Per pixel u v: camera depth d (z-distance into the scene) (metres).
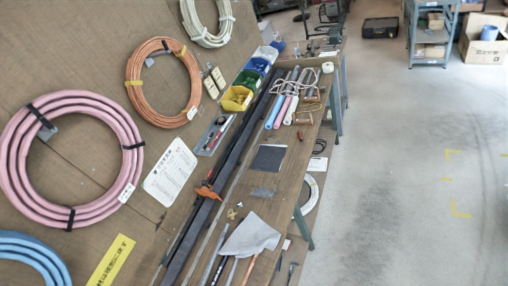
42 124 0.552
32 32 0.546
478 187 1.543
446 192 1.616
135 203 0.915
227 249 0.973
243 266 0.936
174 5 0.987
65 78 0.646
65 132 0.664
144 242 0.964
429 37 2.394
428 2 2.042
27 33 0.535
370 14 4.059
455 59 2.531
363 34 3.448
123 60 0.813
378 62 2.973
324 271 1.567
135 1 0.819
